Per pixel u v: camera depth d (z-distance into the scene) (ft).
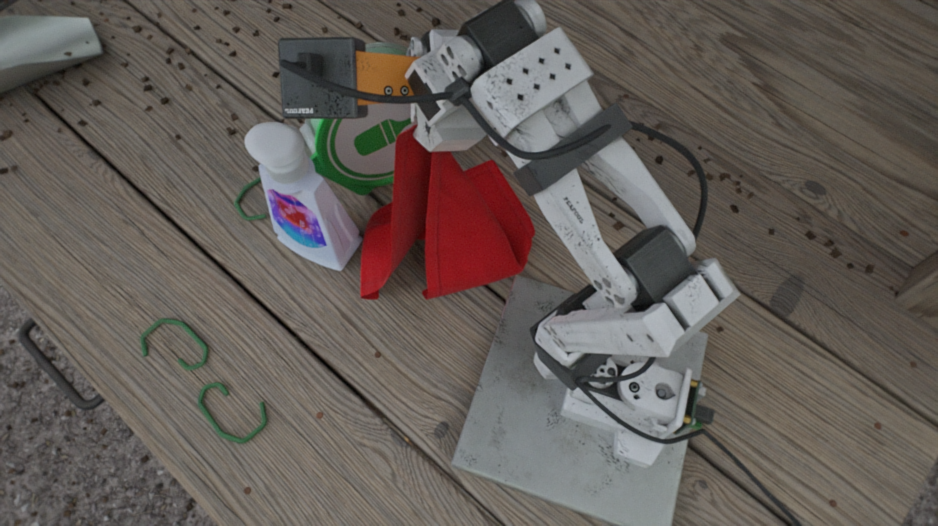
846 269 2.011
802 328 1.934
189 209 2.121
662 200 1.077
